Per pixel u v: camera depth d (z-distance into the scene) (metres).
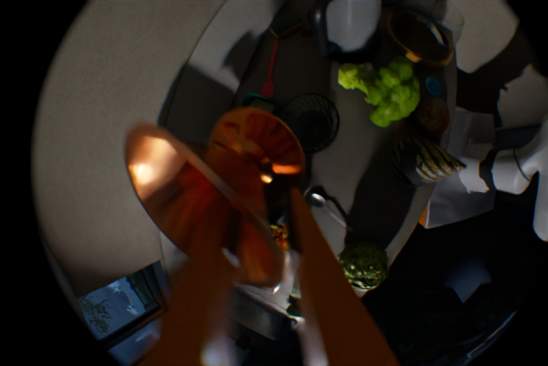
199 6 0.158
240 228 0.054
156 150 0.060
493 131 0.234
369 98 0.226
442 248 0.932
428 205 0.346
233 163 0.066
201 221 0.101
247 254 0.089
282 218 0.209
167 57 0.177
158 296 0.373
